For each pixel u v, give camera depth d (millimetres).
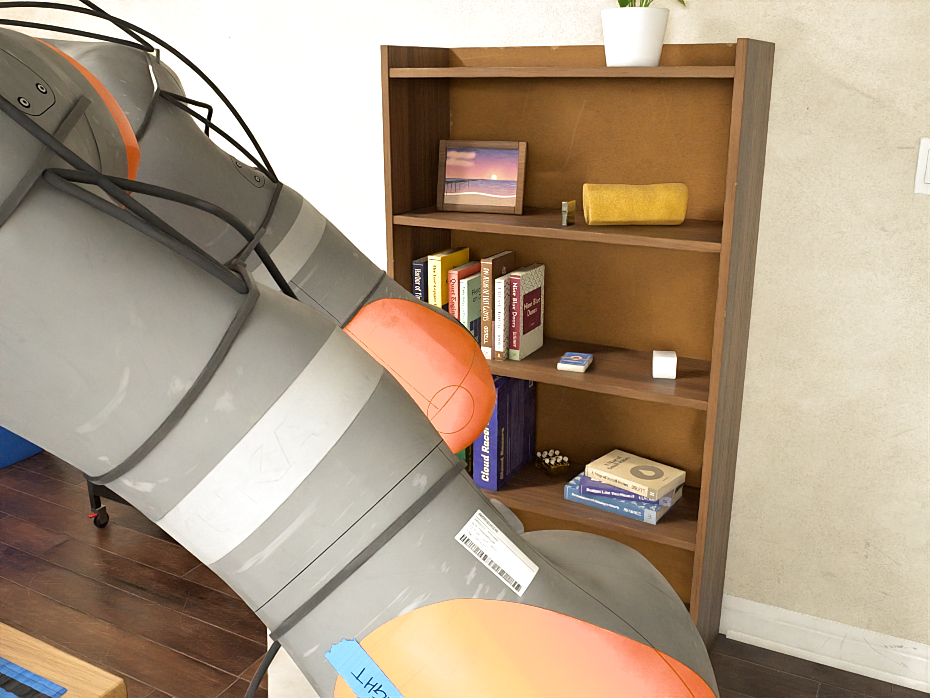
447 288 2102
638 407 2174
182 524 406
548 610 402
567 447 2302
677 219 1870
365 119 2358
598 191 1858
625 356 2088
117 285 358
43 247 340
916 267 1810
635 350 2133
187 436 382
